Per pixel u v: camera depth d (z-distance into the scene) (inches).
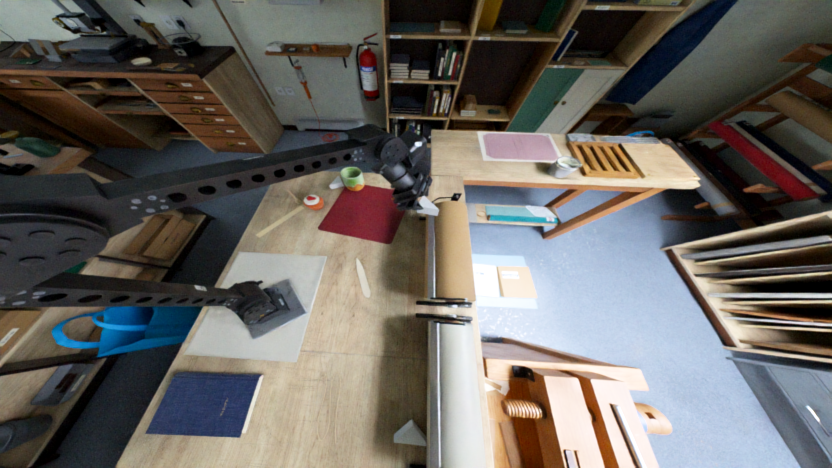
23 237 5.69
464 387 16.37
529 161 38.32
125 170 84.41
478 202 75.64
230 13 59.62
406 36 53.81
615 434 19.61
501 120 75.94
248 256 28.38
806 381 40.38
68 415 43.24
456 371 16.92
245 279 26.69
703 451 41.95
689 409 45.35
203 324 23.92
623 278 60.74
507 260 60.07
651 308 56.36
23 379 40.58
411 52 65.84
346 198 33.68
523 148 40.24
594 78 60.76
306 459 18.22
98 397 46.47
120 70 58.07
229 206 74.72
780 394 43.51
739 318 49.53
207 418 19.02
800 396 40.84
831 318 45.06
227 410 19.32
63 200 6.22
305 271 27.25
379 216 31.80
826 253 45.09
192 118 72.41
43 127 76.45
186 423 18.85
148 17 61.57
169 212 63.31
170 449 18.56
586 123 86.58
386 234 30.13
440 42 62.94
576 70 58.85
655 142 40.48
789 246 44.48
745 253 51.42
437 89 76.42
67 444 42.51
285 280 26.12
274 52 62.70
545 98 67.16
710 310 54.96
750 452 41.87
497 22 57.87
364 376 21.35
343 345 22.81
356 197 33.79
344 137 95.72
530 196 77.12
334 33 62.64
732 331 50.41
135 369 49.19
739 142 59.56
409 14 57.34
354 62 69.82
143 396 46.56
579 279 60.59
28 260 6.05
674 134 89.16
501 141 41.37
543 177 36.23
